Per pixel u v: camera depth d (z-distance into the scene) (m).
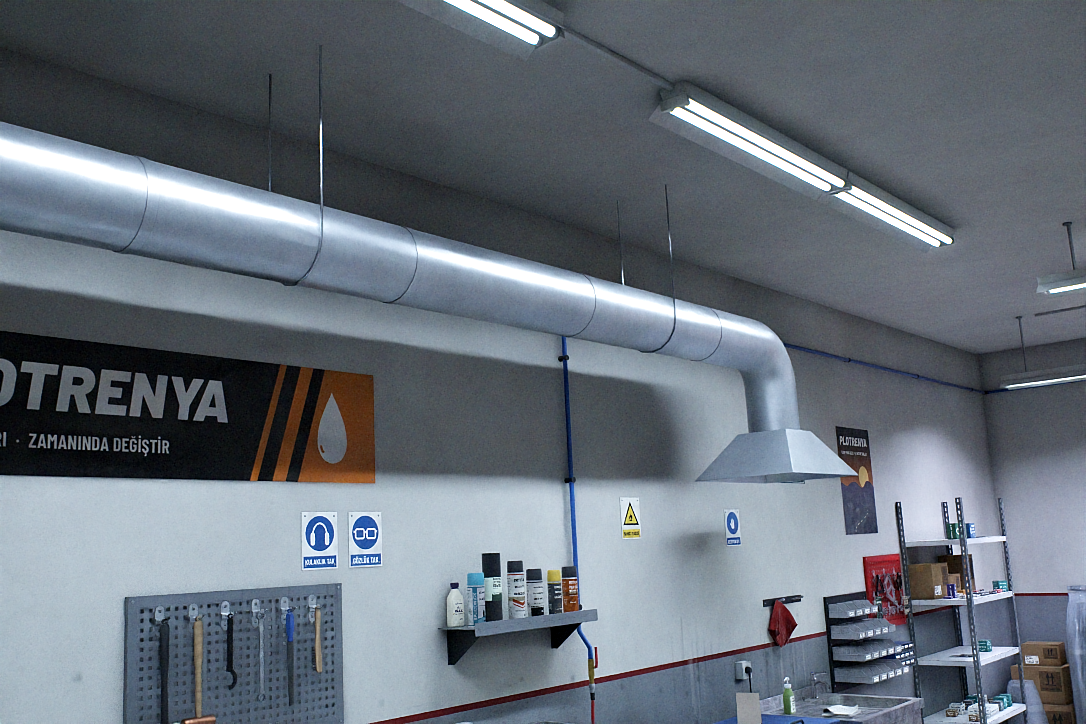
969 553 8.179
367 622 3.631
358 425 3.735
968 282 6.388
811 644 6.011
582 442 4.697
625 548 4.816
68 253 3.020
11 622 2.742
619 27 3.033
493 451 4.249
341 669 3.494
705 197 4.577
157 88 3.273
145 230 2.576
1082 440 8.435
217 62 3.124
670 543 5.095
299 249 2.904
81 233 2.495
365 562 3.662
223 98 3.369
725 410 5.686
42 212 2.394
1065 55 3.338
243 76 3.223
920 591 7.088
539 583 4.085
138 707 2.946
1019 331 8.085
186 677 3.071
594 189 4.407
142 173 2.564
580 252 4.909
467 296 3.421
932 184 4.541
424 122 3.638
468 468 4.125
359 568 3.642
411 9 2.876
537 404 4.503
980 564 8.330
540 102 3.521
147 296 3.191
